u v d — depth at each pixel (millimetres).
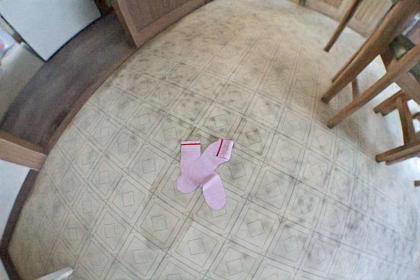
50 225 388
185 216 439
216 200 456
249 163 505
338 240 381
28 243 335
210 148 524
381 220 385
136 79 671
